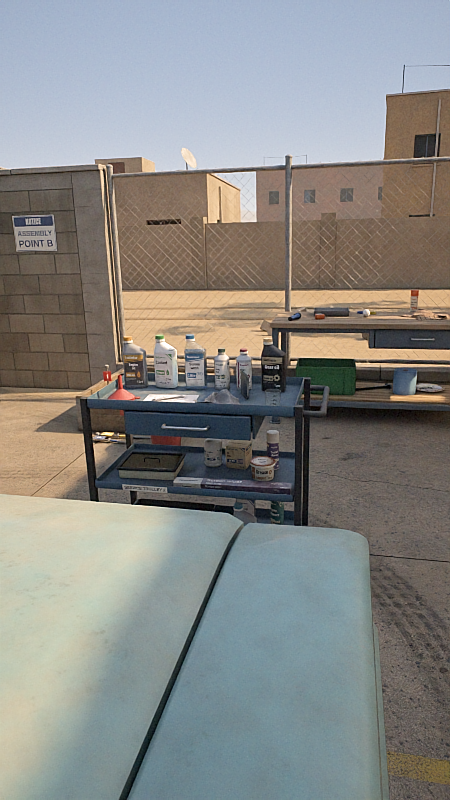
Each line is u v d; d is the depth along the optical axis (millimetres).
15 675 441
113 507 785
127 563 603
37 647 472
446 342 4217
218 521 728
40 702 417
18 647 472
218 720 409
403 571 2589
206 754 381
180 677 456
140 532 677
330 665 460
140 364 2533
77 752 378
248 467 2552
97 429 4575
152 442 4135
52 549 627
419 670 2003
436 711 1830
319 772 365
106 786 363
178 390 2510
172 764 375
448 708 1840
